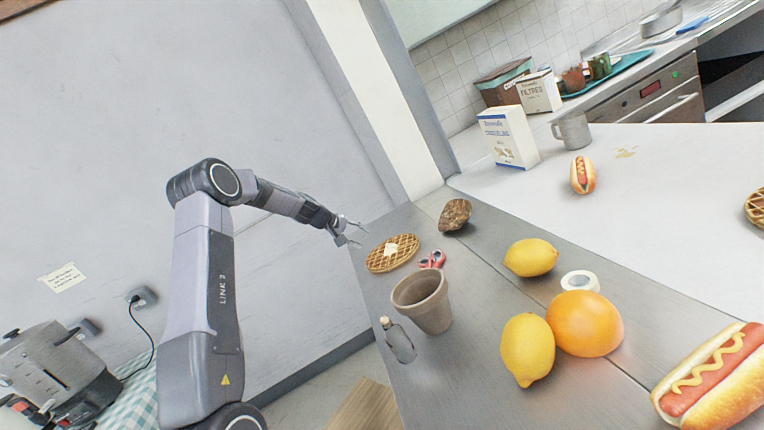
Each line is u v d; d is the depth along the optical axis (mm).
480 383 532
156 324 1926
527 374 471
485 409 493
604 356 481
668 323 477
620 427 401
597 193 819
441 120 1957
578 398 447
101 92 1591
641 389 424
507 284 696
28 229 1678
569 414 436
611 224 702
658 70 1501
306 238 1978
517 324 494
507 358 486
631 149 920
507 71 1682
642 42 1812
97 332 1870
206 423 360
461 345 616
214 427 353
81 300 1811
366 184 1969
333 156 1888
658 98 1518
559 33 1969
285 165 1846
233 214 1856
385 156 1347
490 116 1129
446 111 1949
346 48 1165
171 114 1670
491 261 787
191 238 466
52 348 1404
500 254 794
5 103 1537
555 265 677
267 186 650
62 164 1634
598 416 420
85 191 1682
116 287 1829
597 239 684
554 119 1431
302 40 1705
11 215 1649
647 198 720
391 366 653
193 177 500
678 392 359
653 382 425
